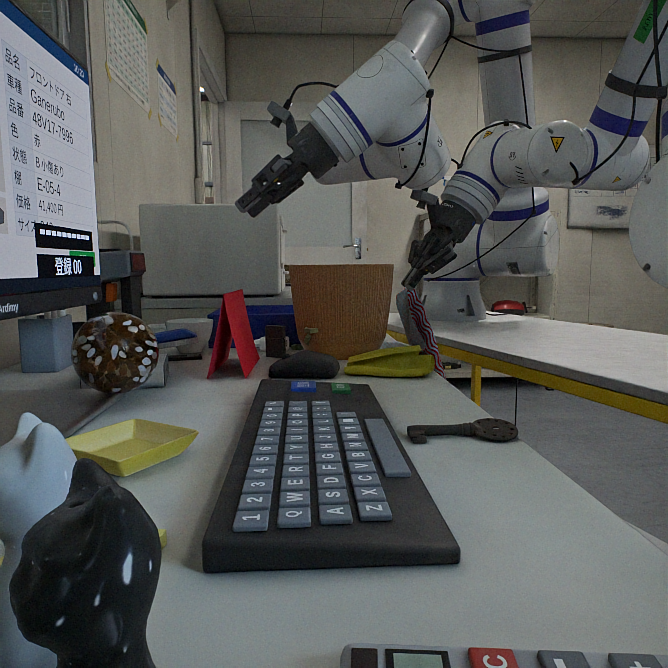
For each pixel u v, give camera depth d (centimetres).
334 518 31.3
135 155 170.9
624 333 120.4
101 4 143.4
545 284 414.1
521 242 137.5
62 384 77.0
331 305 91.5
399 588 27.7
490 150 96.1
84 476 14.1
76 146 73.2
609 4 343.6
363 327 93.1
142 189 177.9
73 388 74.4
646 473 231.3
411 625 24.8
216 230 145.7
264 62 384.1
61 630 11.7
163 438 49.2
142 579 12.5
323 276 90.8
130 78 166.8
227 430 54.7
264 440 44.3
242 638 24.0
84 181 75.7
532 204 133.5
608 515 35.5
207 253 146.4
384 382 76.5
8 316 56.1
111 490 11.8
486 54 123.5
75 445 46.3
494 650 20.7
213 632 24.5
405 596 27.0
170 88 218.3
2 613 17.5
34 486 17.2
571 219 407.7
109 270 100.1
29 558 12.1
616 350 96.9
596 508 36.5
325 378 79.6
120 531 11.7
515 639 23.8
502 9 117.6
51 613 11.6
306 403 57.0
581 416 318.6
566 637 23.9
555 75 395.8
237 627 24.8
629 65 84.1
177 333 94.8
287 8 345.2
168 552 31.4
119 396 66.9
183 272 146.6
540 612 25.7
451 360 417.5
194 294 147.6
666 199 59.2
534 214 133.8
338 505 32.9
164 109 208.1
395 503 34.8
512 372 94.3
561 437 280.3
